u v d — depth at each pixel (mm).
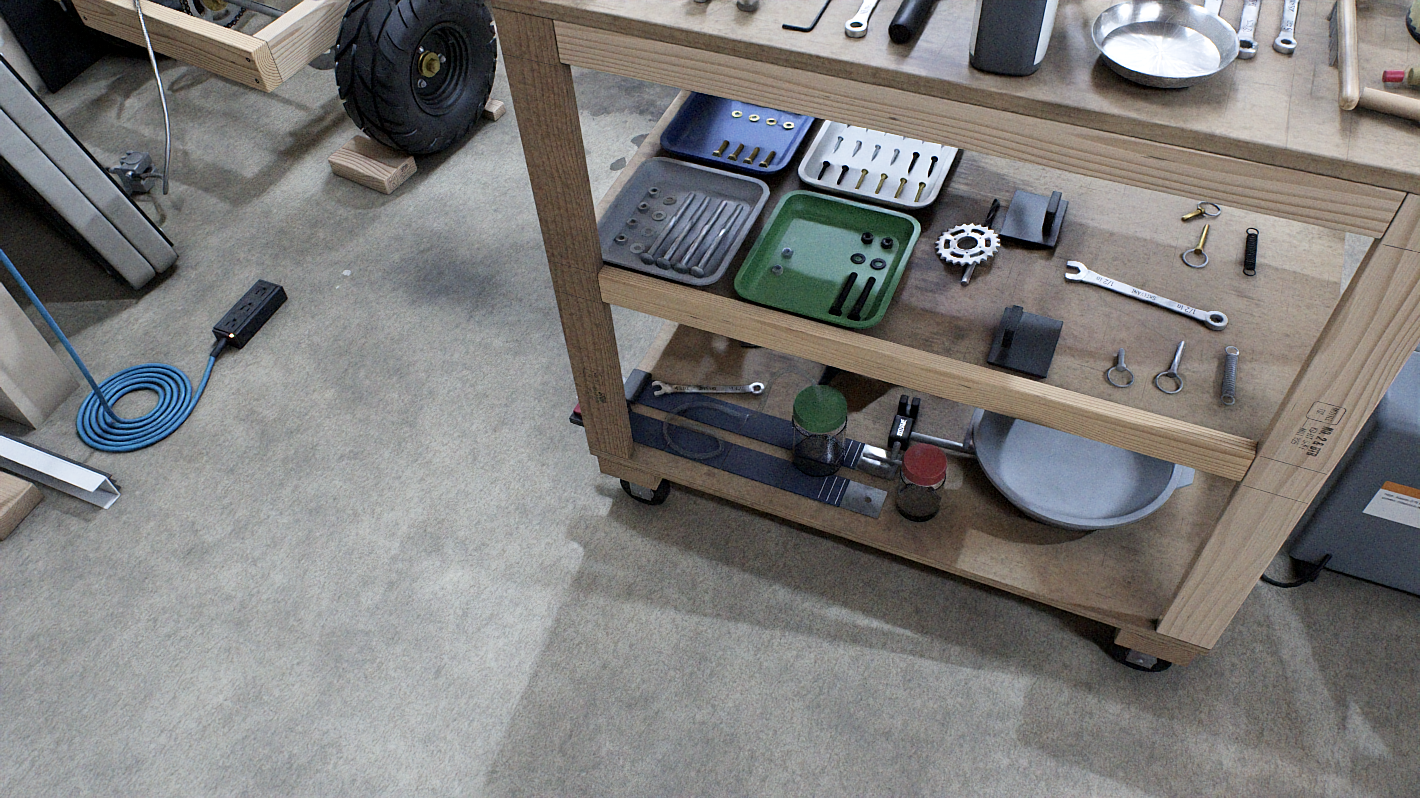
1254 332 1143
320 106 2337
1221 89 839
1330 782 1334
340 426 1767
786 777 1369
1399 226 801
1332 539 1443
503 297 1940
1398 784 1329
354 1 1983
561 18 974
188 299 1974
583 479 1677
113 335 1924
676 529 1612
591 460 1700
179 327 1929
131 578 1601
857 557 1567
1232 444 1036
